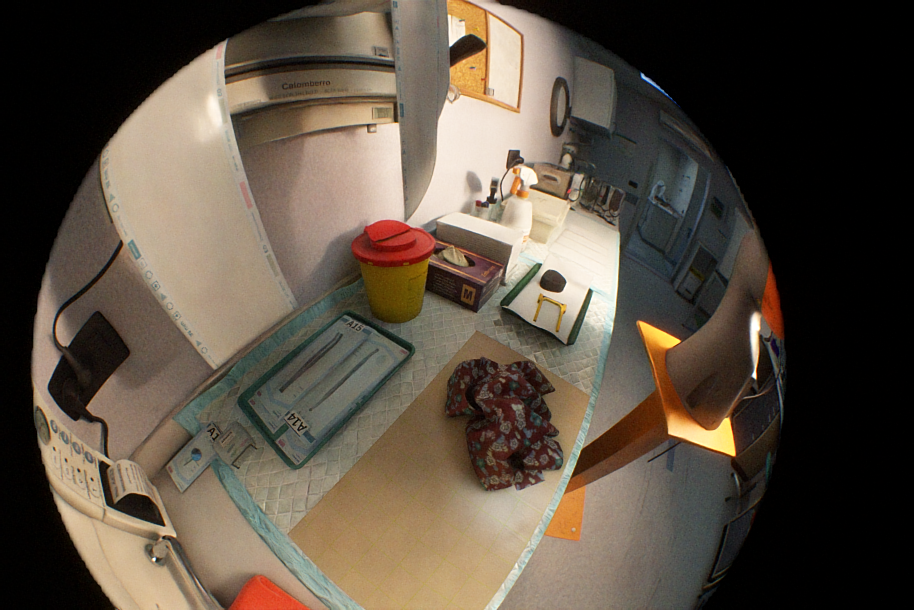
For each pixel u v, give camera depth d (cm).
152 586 10.7
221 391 36.8
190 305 14.4
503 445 27.6
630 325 187.8
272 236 33.3
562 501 105.7
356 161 36.1
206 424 36.3
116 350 19.6
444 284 53.7
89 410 17.3
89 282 13.0
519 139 73.0
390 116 29.6
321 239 41.0
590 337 49.7
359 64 16.4
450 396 37.0
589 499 105.5
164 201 9.0
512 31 25.6
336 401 39.0
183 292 13.5
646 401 52.6
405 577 25.3
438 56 12.4
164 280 11.8
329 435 35.2
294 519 29.3
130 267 17.8
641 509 96.6
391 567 26.1
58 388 10.8
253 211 14.8
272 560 25.7
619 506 100.4
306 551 26.7
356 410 37.7
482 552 26.9
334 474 33.4
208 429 35.1
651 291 231.4
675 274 242.4
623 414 134.3
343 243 45.4
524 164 88.9
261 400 39.3
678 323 197.0
